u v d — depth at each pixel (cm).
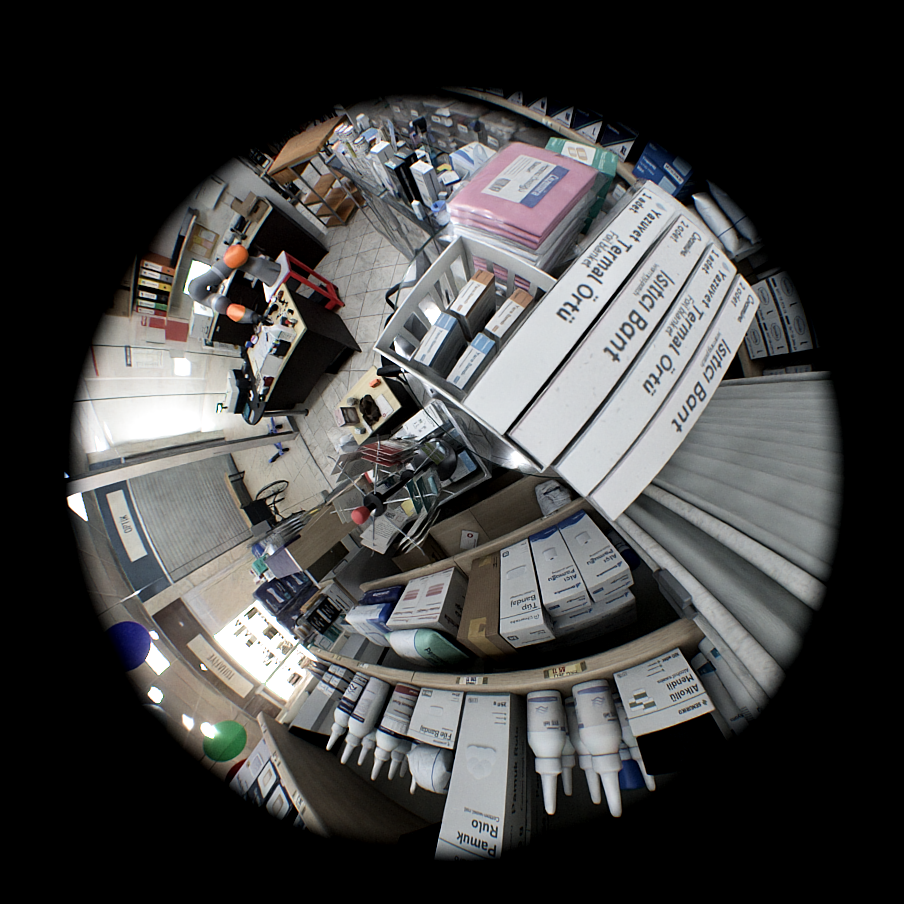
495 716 15.5
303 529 82.2
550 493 77.9
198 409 284.1
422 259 45.5
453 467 81.8
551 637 29.4
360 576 103.9
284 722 44.0
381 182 34.7
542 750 9.0
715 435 16.5
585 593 29.4
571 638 34.5
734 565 7.4
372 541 42.4
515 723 14.4
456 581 62.6
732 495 9.9
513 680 18.9
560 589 33.0
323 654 43.0
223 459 271.4
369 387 120.6
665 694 6.9
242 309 60.0
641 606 33.0
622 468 6.4
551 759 7.7
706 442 18.2
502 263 15.0
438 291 66.6
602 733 7.5
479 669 45.5
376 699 25.9
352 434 134.7
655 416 5.4
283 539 79.2
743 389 14.6
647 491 21.9
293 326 88.3
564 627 33.4
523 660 34.5
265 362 89.4
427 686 24.5
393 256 119.8
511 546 58.6
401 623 49.9
